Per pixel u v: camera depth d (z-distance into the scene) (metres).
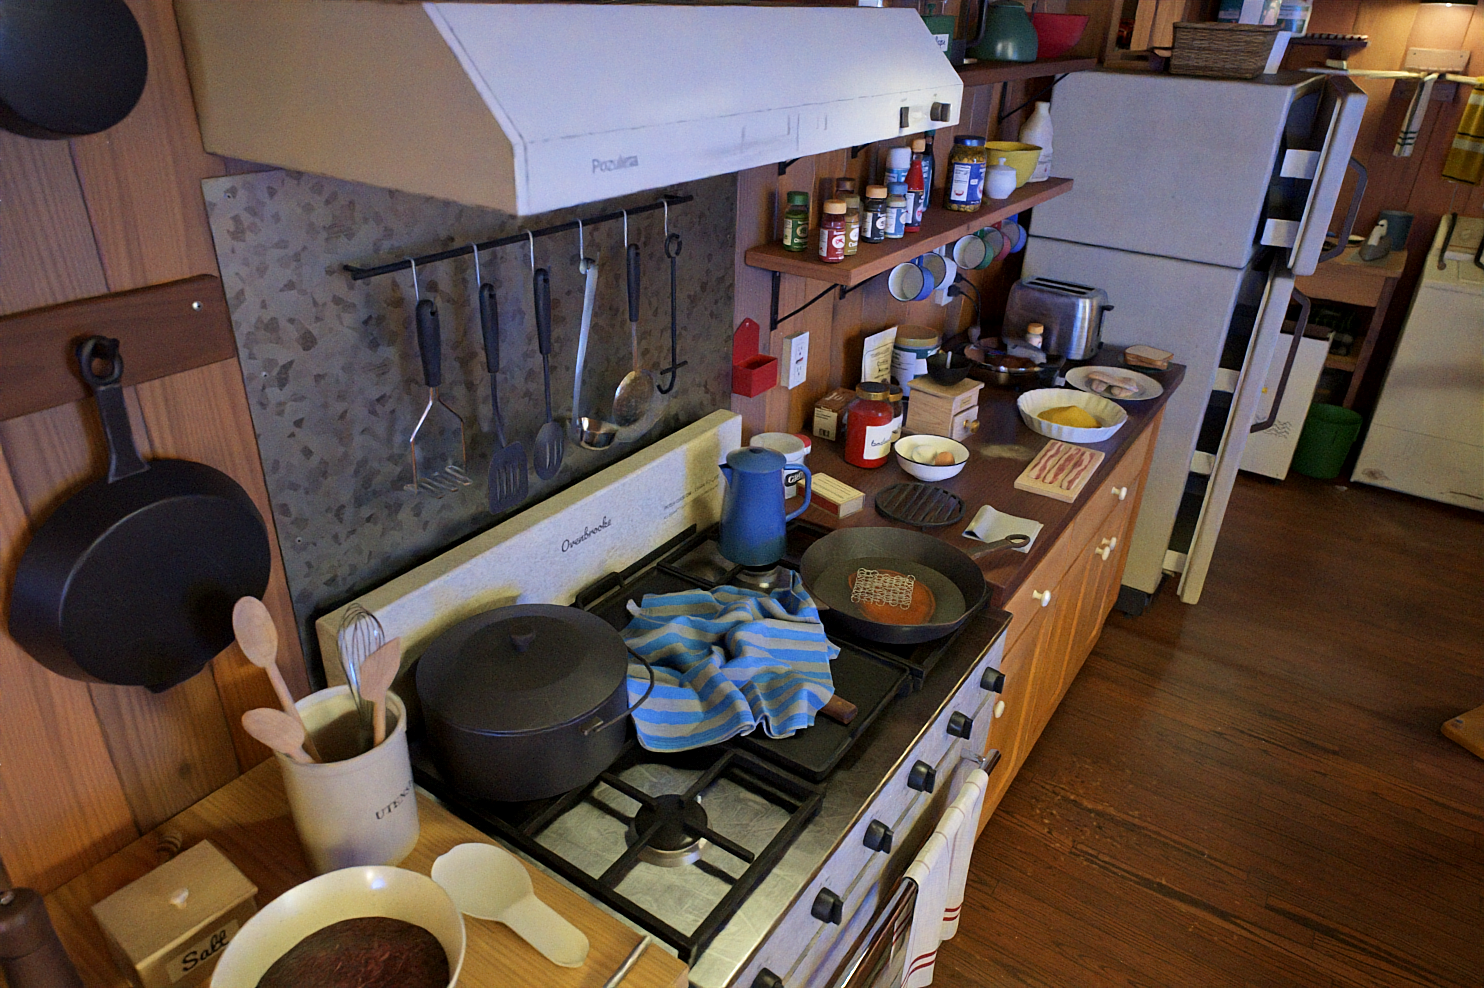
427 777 1.262
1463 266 4.005
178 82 0.962
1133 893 2.268
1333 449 4.229
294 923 0.984
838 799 1.307
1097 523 2.353
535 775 1.209
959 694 1.578
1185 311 2.815
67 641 0.959
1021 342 2.627
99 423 0.993
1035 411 2.432
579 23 0.878
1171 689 2.946
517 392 1.473
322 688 1.325
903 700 1.494
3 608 0.968
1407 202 4.405
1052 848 2.379
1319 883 2.312
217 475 1.071
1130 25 4.466
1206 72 2.653
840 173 2.114
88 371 0.920
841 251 1.802
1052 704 2.579
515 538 1.448
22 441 0.939
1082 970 2.083
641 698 1.269
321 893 0.998
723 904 1.103
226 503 1.050
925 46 1.389
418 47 0.777
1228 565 3.610
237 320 1.076
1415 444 4.038
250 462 1.145
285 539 1.208
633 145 0.872
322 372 1.184
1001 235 2.565
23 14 0.790
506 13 0.818
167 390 1.040
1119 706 2.867
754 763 1.309
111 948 0.984
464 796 1.288
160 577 1.017
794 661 1.491
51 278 0.920
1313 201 2.548
